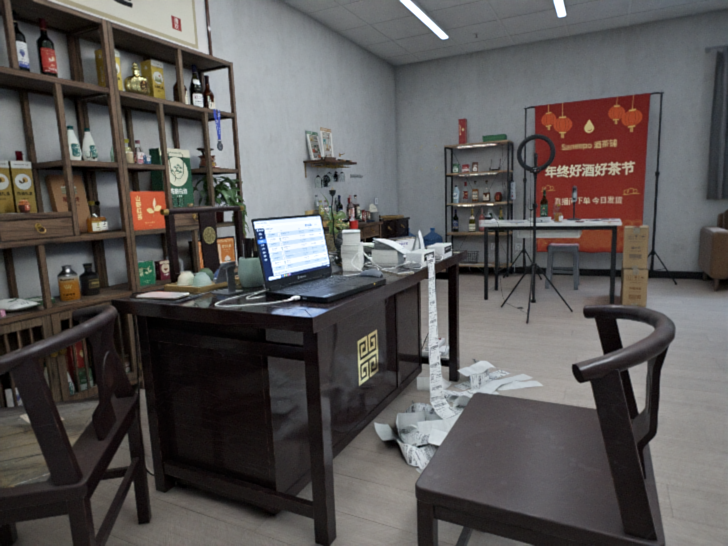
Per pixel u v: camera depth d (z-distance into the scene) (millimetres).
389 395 2379
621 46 5398
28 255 2488
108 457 1266
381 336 2278
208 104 3315
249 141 3987
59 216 2316
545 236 4510
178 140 3281
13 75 2126
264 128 4155
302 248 1729
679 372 2723
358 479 1805
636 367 2824
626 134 5256
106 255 2878
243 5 3865
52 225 2290
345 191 5481
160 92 2937
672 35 5178
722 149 4967
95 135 2790
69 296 2436
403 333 2530
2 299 2387
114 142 2568
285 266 1643
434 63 6345
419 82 6472
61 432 1055
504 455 1108
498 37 5564
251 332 1509
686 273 5443
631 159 5269
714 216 5257
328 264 1840
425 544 1018
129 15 2940
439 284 5716
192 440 1709
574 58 5620
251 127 4003
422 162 6623
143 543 1506
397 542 1467
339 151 5327
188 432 1712
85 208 2666
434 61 6341
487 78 6080
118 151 2581
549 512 905
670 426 2113
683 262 5450
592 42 5515
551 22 5138
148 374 1702
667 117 5309
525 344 3332
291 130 4508
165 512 1654
